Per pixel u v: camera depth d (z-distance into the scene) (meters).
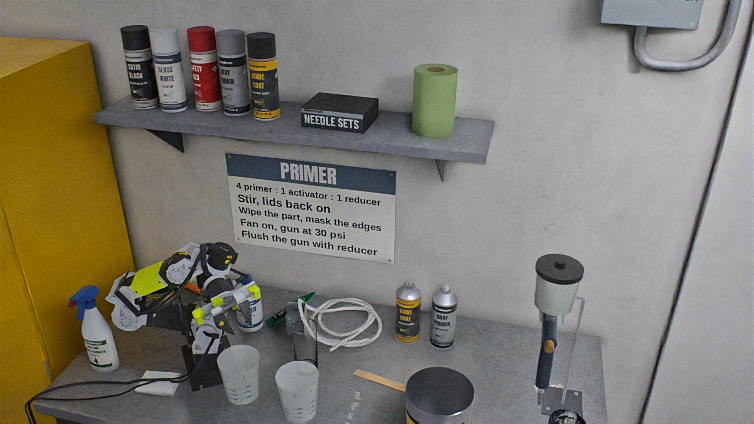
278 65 1.682
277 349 1.783
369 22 1.572
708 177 1.551
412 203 1.781
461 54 1.555
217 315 1.513
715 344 1.717
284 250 1.963
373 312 1.903
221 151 1.849
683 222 1.620
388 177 1.758
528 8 1.469
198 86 1.619
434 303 1.728
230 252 1.562
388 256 1.880
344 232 1.877
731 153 1.472
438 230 1.802
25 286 1.644
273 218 1.914
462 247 1.809
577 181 1.637
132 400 1.607
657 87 1.482
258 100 1.571
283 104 1.702
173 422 1.546
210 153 1.861
